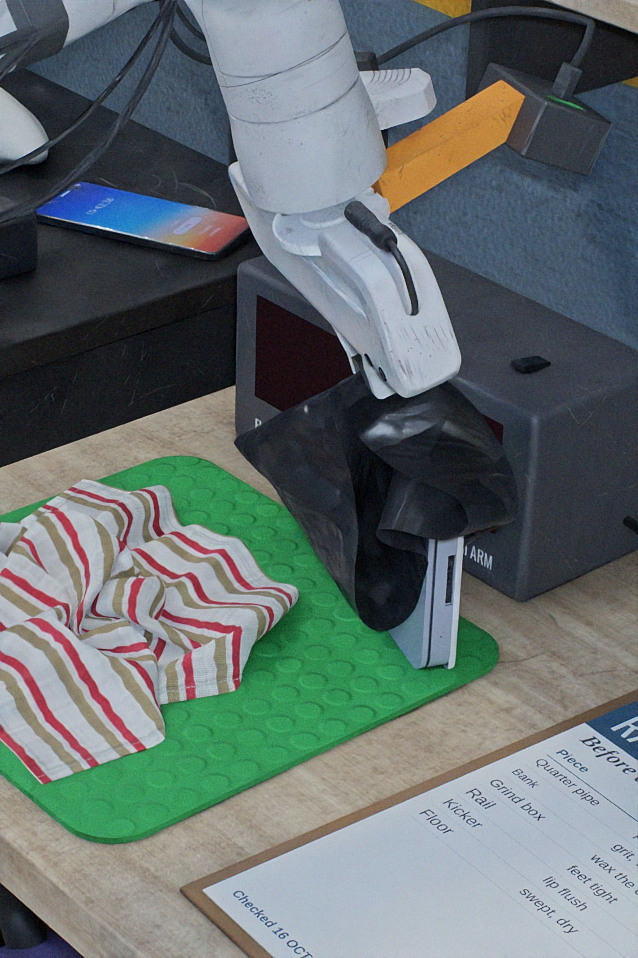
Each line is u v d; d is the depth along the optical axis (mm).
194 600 1423
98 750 1289
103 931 1175
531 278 1698
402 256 1161
